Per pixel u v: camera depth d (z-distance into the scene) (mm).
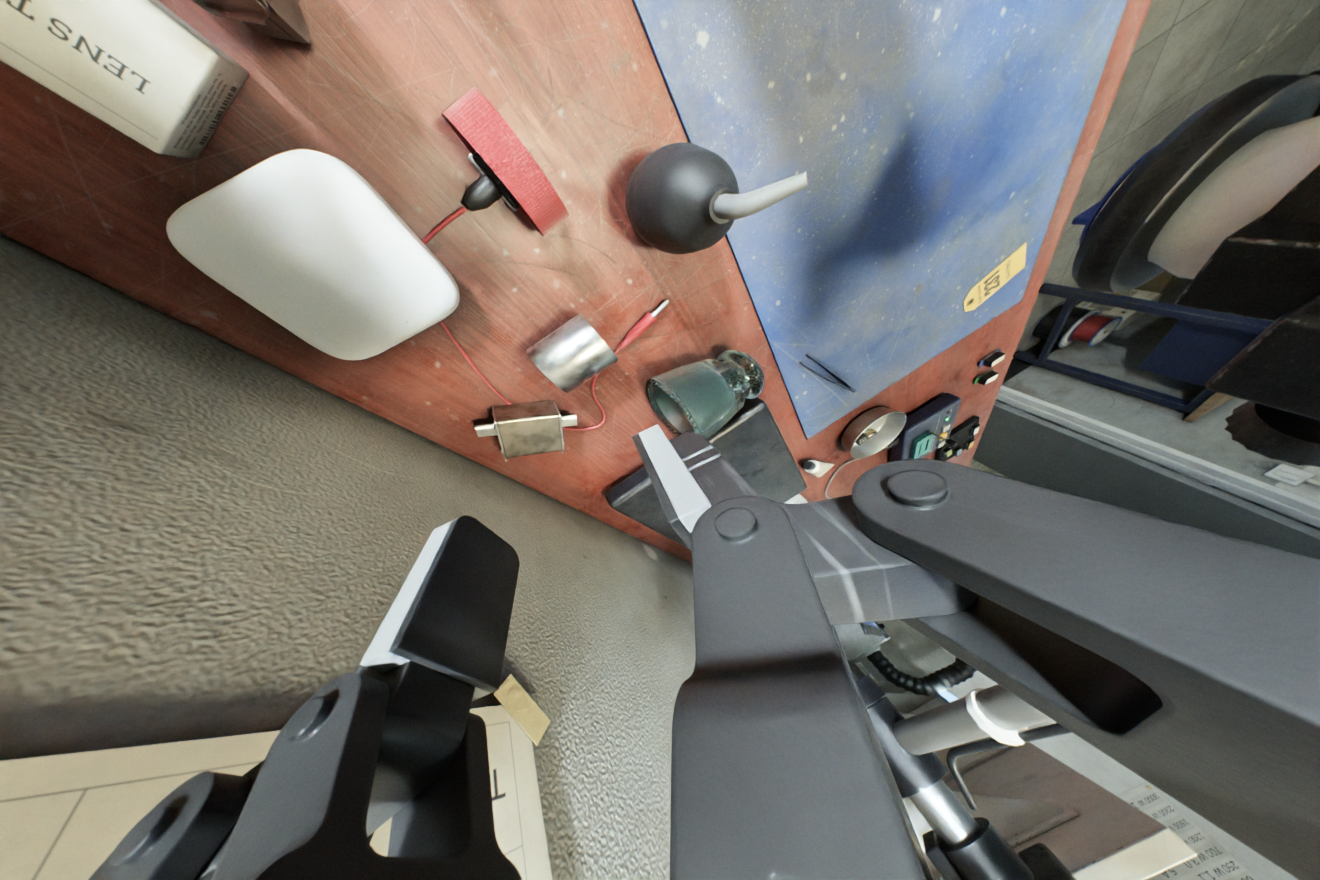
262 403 192
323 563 158
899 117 252
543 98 180
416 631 54
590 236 231
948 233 345
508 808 141
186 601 115
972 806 254
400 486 229
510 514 308
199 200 147
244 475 158
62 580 98
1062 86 284
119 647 98
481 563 77
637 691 268
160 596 111
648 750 232
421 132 172
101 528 112
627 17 172
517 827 139
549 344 239
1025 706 212
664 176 174
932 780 272
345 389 236
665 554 587
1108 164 1393
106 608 101
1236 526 1635
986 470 3869
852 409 501
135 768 84
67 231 150
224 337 194
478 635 65
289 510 163
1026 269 434
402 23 148
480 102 148
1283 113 152
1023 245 400
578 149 199
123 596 105
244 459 163
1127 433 1774
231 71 132
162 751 89
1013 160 316
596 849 161
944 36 228
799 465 560
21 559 95
